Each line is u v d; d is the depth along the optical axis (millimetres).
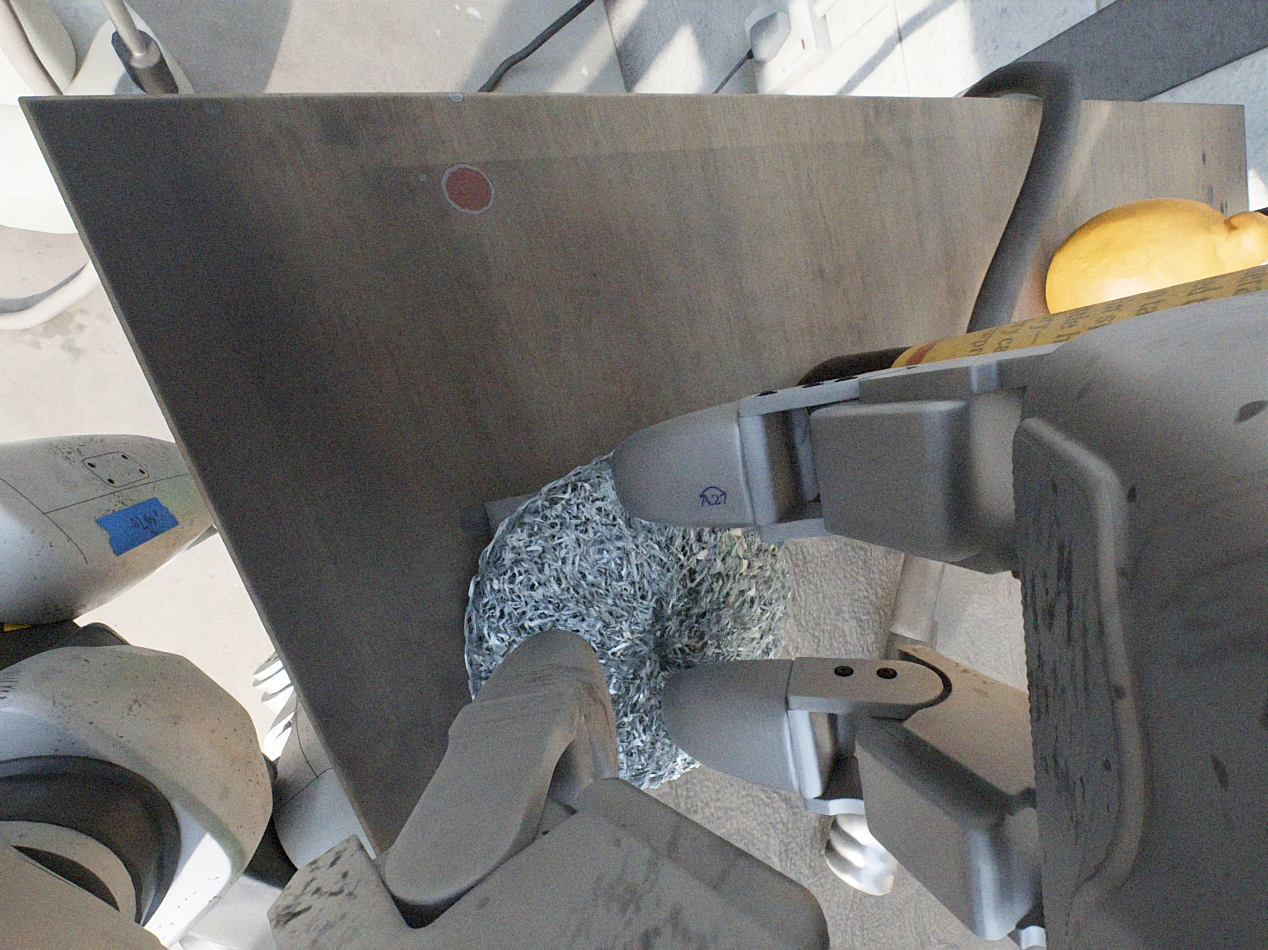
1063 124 225
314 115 111
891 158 208
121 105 96
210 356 104
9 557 223
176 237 101
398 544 124
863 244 202
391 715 125
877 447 66
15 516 226
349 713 120
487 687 67
